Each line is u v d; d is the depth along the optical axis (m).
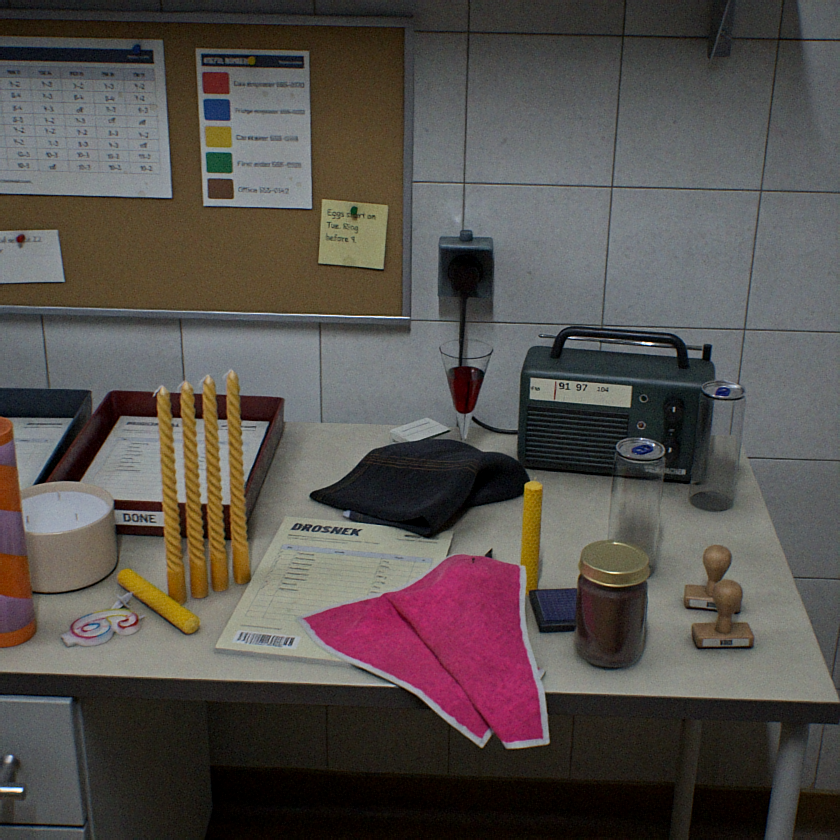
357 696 1.444
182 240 1.955
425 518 1.743
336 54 1.840
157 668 1.460
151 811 1.841
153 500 1.760
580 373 1.820
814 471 2.081
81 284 1.988
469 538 1.721
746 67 1.841
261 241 1.951
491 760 2.326
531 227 1.943
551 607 1.556
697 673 1.467
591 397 1.826
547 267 1.966
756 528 1.755
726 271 1.958
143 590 1.565
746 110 1.864
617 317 1.993
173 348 2.041
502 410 2.060
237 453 1.548
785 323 1.987
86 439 1.878
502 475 1.819
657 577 1.643
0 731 1.474
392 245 1.945
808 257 1.945
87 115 1.886
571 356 1.864
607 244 1.950
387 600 1.532
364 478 1.839
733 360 2.013
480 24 1.832
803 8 1.807
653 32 1.827
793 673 1.469
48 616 1.547
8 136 1.902
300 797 2.369
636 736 2.293
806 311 1.978
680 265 1.957
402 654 1.473
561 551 1.695
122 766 1.675
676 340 1.817
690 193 1.914
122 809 1.682
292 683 1.442
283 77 1.854
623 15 1.820
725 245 1.942
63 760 1.486
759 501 1.821
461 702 1.429
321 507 1.788
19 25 1.841
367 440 1.971
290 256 1.958
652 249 1.949
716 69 1.844
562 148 1.896
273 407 1.983
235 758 2.346
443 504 1.705
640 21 1.822
